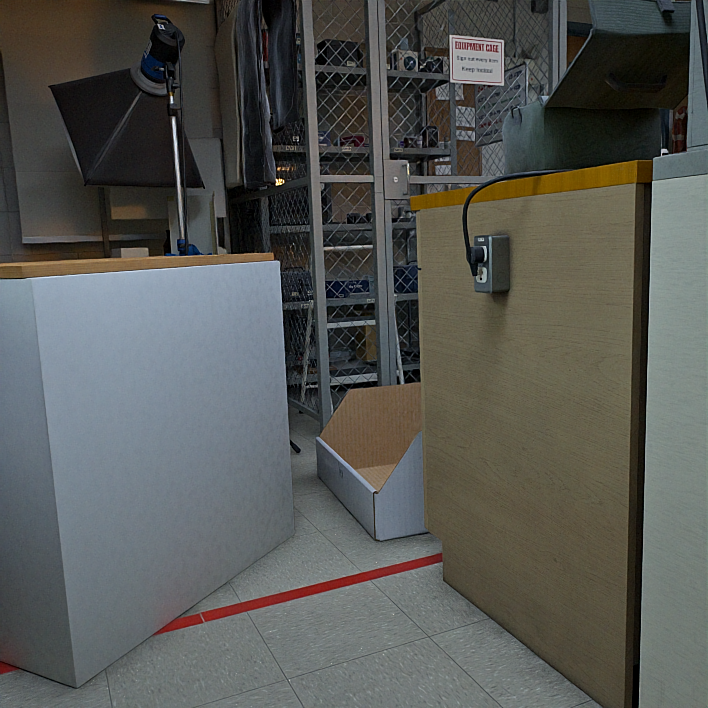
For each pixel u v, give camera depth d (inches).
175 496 60.08
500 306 53.04
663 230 38.77
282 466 74.84
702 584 38.81
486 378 55.71
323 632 57.75
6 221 130.77
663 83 46.07
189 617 60.93
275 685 51.02
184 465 60.95
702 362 37.34
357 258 161.03
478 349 56.32
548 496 50.12
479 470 58.00
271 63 112.88
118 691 51.07
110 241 138.69
